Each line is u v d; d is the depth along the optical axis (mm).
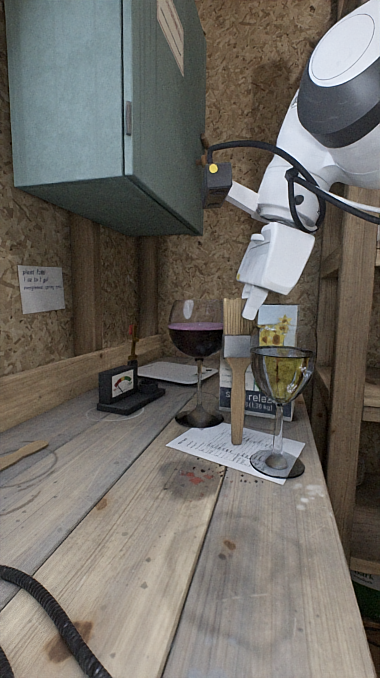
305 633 201
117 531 286
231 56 1001
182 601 222
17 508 315
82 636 197
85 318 771
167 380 774
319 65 254
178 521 301
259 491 350
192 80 723
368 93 240
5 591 226
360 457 980
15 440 465
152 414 578
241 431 454
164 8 544
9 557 256
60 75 472
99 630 201
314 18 927
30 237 638
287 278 331
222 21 997
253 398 574
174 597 224
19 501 326
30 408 552
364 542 730
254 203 397
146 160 503
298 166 352
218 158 1048
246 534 285
